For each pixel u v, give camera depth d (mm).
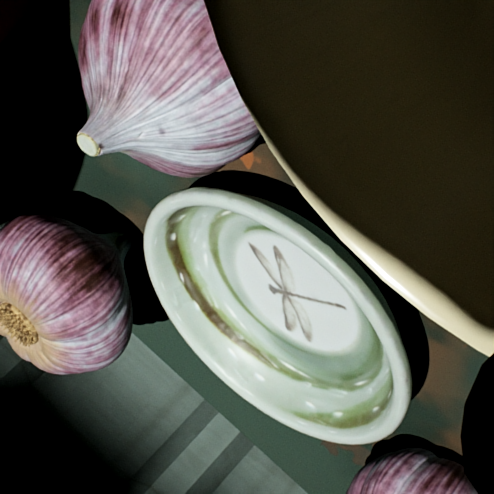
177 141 304
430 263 244
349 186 245
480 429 76
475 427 76
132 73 297
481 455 75
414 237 245
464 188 246
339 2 235
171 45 293
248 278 383
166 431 545
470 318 241
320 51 238
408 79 244
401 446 406
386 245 245
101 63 303
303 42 236
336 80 241
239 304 394
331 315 366
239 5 228
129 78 298
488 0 238
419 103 245
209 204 341
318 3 234
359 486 386
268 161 352
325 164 243
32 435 526
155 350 475
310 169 243
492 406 75
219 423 541
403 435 400
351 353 372
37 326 395
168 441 542
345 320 363
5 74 415
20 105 422
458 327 241
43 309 387
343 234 245
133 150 307
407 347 367
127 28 296
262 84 236
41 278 385
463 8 239
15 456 520
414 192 246
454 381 363
